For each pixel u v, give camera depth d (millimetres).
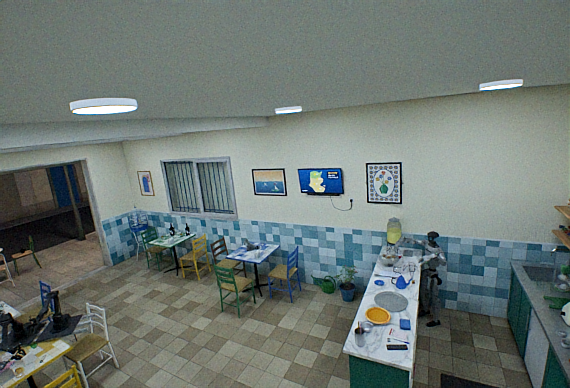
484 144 3360
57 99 1156
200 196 5853
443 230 3802
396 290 3085
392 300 2917
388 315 2658
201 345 3775
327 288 4668
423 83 1928
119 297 5148
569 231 2913
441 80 1834
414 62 1143
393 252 3974
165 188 6335
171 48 677
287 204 4892
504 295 3611
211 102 1908
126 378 3314
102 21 481
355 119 4028
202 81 1137
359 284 4586
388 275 3401
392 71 1325
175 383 3197
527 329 2763
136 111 1959
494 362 3022
